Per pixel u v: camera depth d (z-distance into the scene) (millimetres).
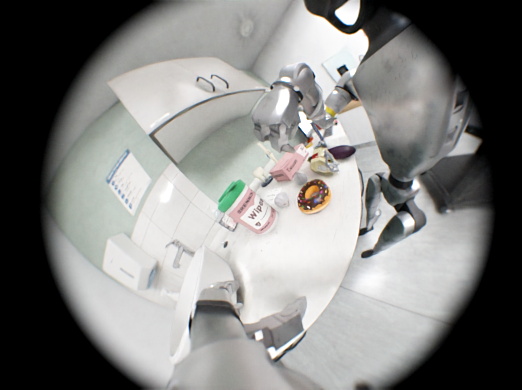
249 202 234
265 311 88
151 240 212
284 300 96
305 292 89
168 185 322
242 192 227
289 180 393
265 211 262
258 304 110
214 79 147
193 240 403
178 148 271
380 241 167
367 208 311
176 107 107
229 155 556
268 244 243
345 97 84
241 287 174
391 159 74
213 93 174
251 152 647
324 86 494
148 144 183
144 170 198
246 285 173
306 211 198
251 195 245
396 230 83
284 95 71
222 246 459
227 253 365
